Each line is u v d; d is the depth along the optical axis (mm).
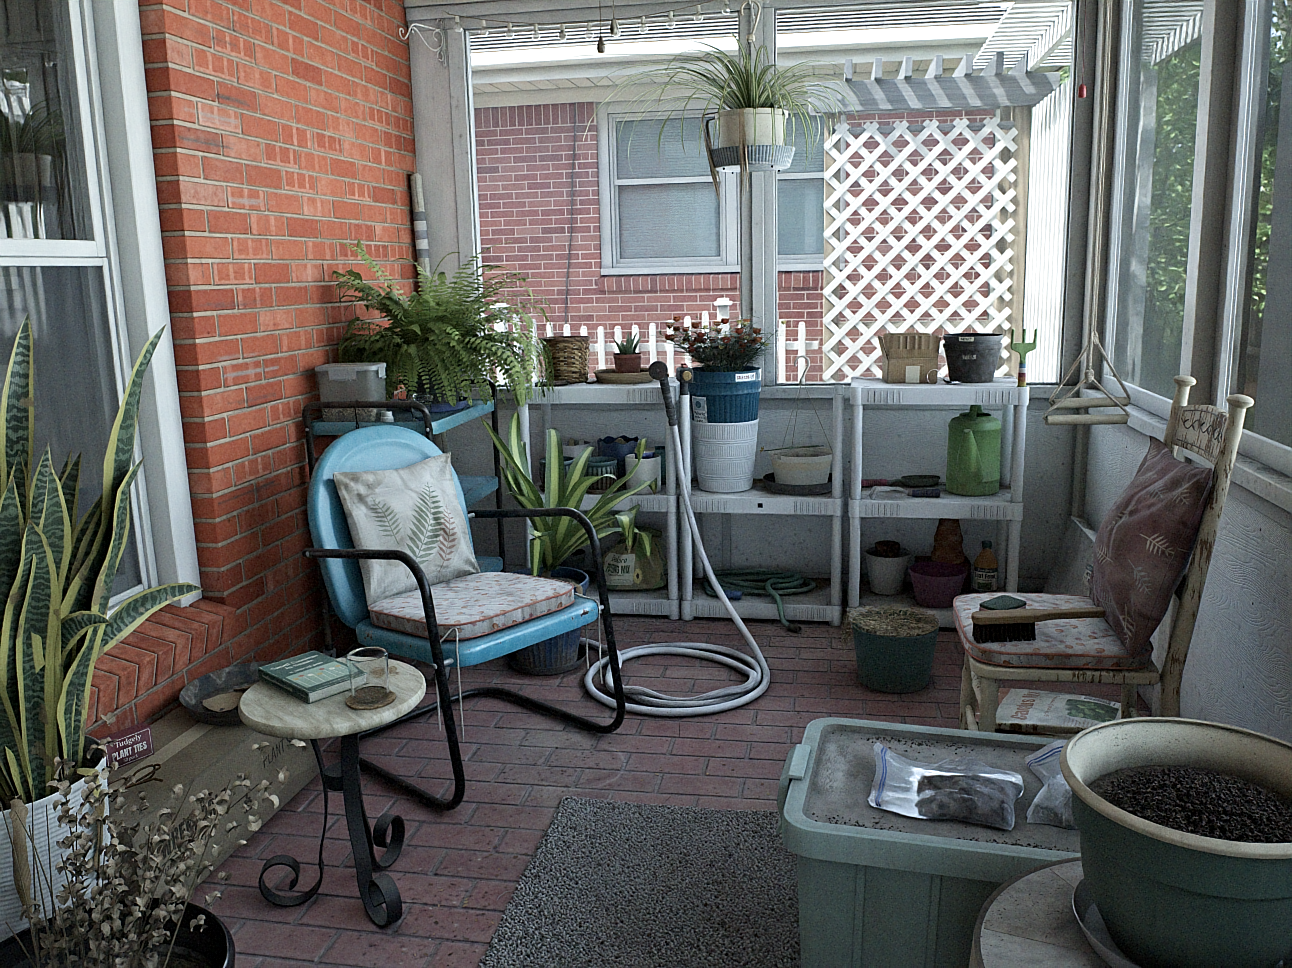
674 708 3022
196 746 2342
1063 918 1284
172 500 2718
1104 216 3624
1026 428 3922
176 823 2134
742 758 2755
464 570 2938
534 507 3232
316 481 2764
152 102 2584
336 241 3467
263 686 2097
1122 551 2138
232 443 2872
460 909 2114
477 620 2489
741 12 3587
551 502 3441
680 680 3292
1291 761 1230
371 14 3683
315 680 2061
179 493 2748
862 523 4103
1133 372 3450
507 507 4341
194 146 2671
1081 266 3769
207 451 2760
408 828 2433
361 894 2103
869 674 3172
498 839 2383
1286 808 1188
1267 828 1131
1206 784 1193
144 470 2698
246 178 2918
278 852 2337
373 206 3734
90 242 2495
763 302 3979
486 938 2018
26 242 2290
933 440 3990
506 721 3015
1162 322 3143
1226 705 2412
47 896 1672
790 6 3754
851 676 3290
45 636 1631
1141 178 3364
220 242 2798
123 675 2375
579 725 2958
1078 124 3671
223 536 2834
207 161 2730
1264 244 2382
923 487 3820
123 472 1786
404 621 2571
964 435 3522
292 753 2582
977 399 3479
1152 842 1087
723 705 3042
